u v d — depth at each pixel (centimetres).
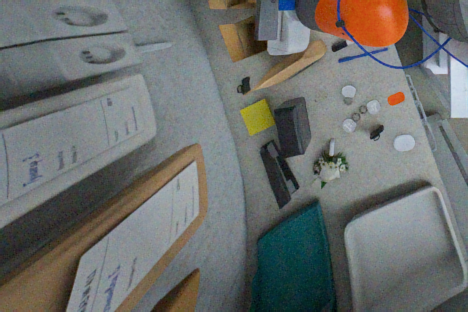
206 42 72.0
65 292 38.5
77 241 38.4
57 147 41.8
